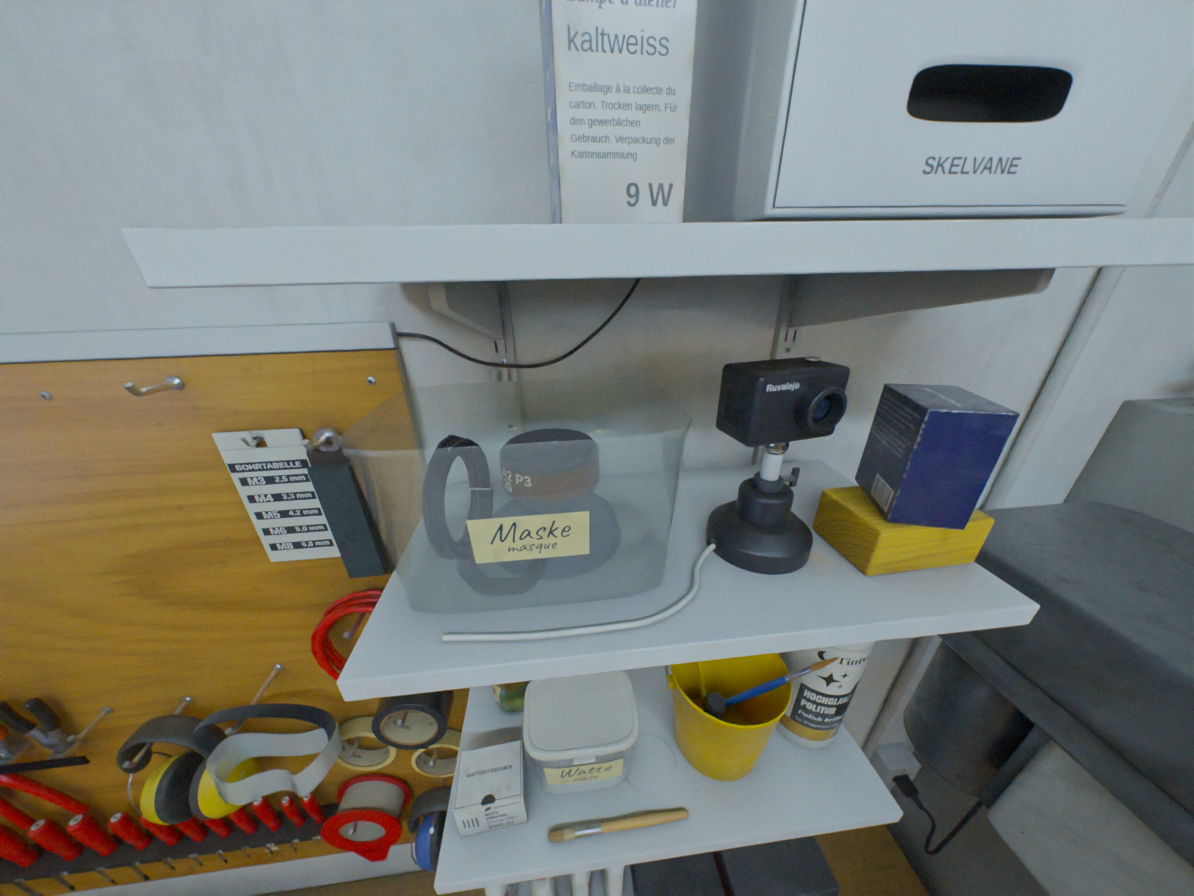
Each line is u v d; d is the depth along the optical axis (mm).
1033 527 394
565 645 262
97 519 436
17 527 430
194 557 469
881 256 166
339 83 318
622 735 409
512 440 324
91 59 297
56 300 361
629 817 413
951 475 279
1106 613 295
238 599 502
